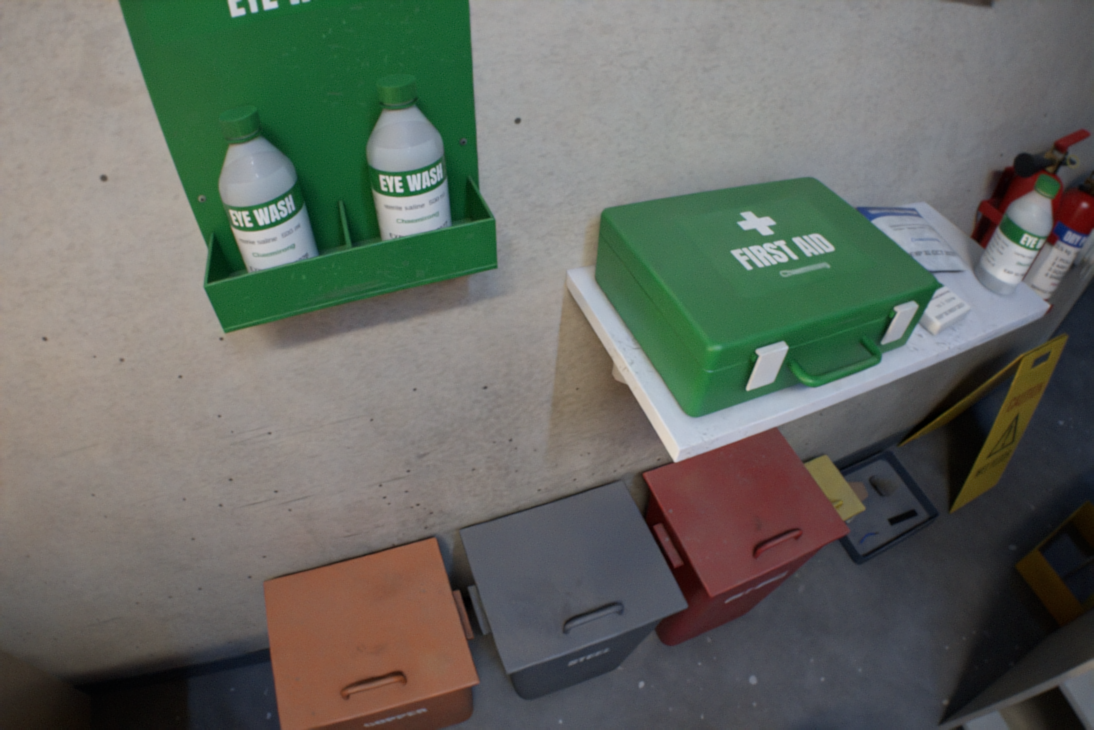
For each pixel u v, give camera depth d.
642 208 0.665
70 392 0.617
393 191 0.509
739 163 0.719
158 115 0.449
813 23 0.596
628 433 1.097
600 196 0.689
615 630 0.943
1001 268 0.700
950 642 1.301
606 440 1.087
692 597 1.089
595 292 0.723
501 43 0.520
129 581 0.928
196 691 1.275
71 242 0.499
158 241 0.537
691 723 1.237
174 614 1.057
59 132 0.425
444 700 0.959
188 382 0.674
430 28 0.483
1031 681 0.925
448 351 0.790
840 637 1.353
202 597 1.040
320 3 0.435
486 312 0.763
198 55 0.428
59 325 0.553
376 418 0.836
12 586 0.830
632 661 1.355
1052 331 1.744
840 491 1.400
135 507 0.797
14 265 0.487
